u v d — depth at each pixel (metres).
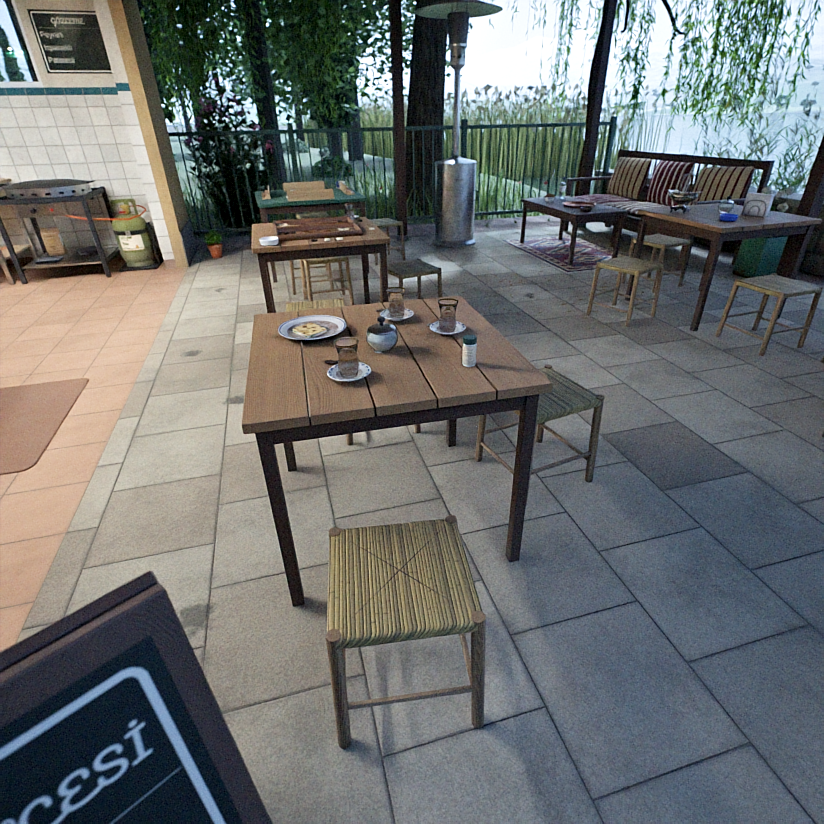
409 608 1.013
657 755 1.100
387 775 1.076
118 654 0.512
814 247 4.237
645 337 3.155
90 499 1.885
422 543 1.167
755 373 2.695
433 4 4.326
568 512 1.778
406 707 1.199
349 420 1.196
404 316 1.656
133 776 0.541
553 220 6.720
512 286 4.149
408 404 1.176
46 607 1.466
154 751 0.553
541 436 2.142
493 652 1.319
